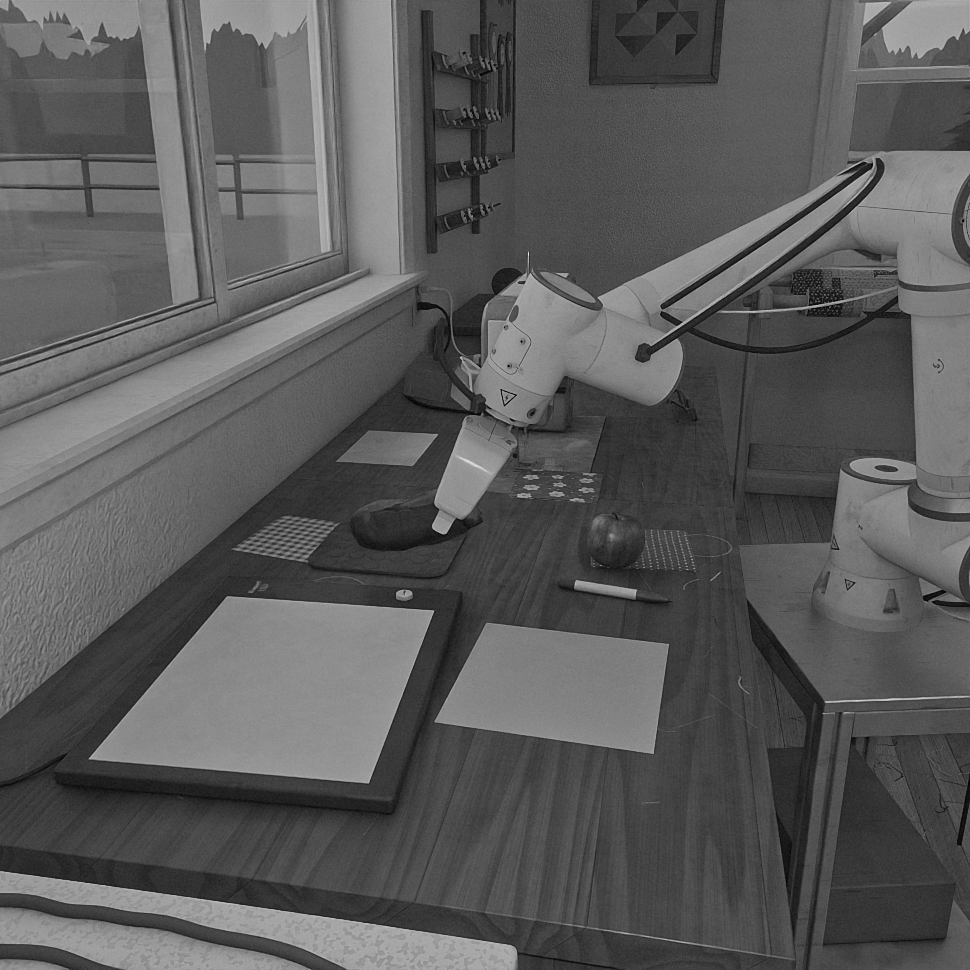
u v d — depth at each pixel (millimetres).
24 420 994
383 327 1976
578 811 737
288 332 1450
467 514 954
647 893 658
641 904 648
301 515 1318
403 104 1980
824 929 1292
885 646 1298
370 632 966
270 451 1451
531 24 3245
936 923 1401
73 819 732
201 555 1192
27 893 469
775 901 652
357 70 1950
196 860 689
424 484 1436
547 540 1234
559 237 3455
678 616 1037
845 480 1330
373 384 1934
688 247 3382
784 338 3422
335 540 1225
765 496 3577
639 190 3351
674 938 621
